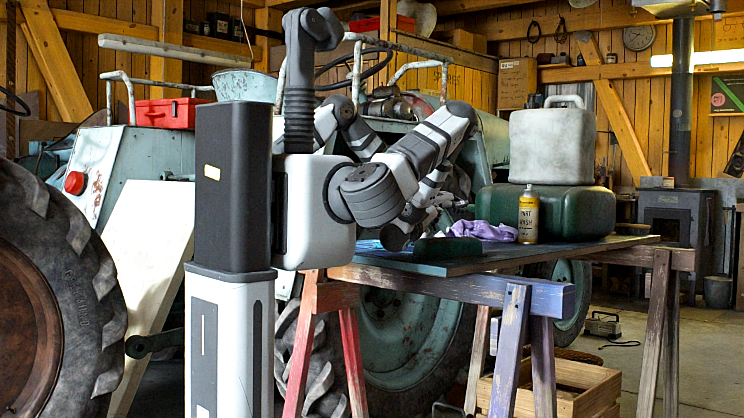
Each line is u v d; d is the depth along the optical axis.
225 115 1.224
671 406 2.438
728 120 5.859
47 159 4.523
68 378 1.848
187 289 1.315
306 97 1.365
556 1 6.920
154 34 5.669
